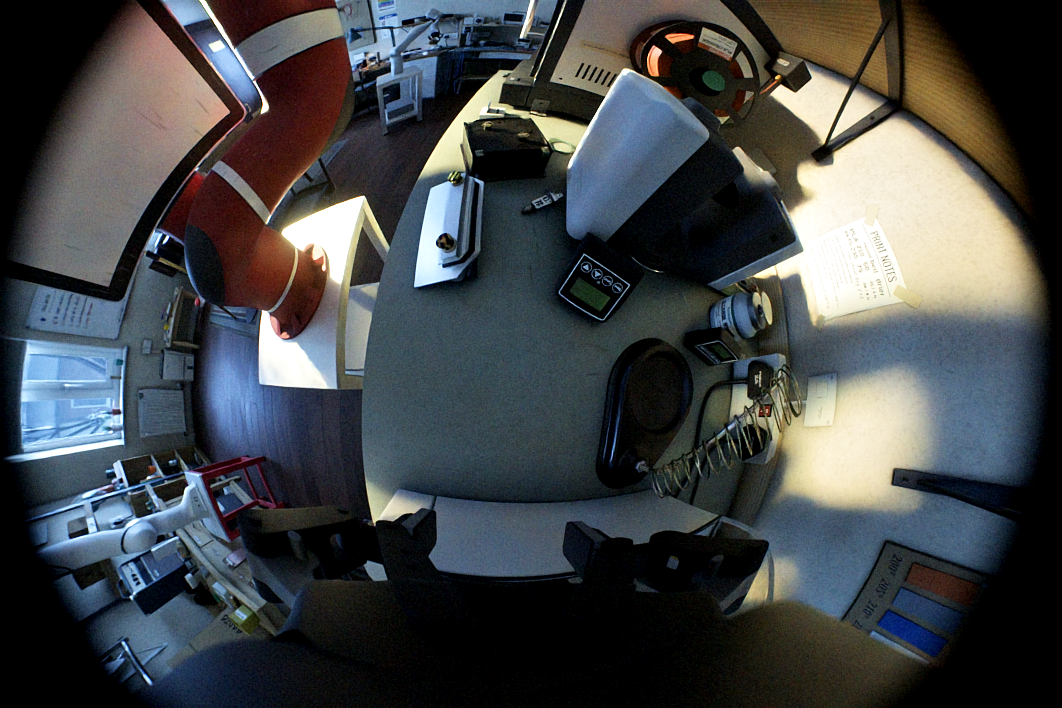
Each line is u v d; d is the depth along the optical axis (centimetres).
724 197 14.6
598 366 26.3
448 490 22.1
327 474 89.7
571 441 24.9
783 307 25.6
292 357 33.7
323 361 35.4
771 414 19.7
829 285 11.0
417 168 120.1
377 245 59.1
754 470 26.5
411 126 124.4
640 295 28.4
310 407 93.6
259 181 5.8
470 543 13.6
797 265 20.1
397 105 99.0
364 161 114.3
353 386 42.7
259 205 8.0
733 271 22.2
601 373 26.3
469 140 21.8
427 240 23.9
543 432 24.5
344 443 95.7
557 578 9.9
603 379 26.2
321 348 35.6
